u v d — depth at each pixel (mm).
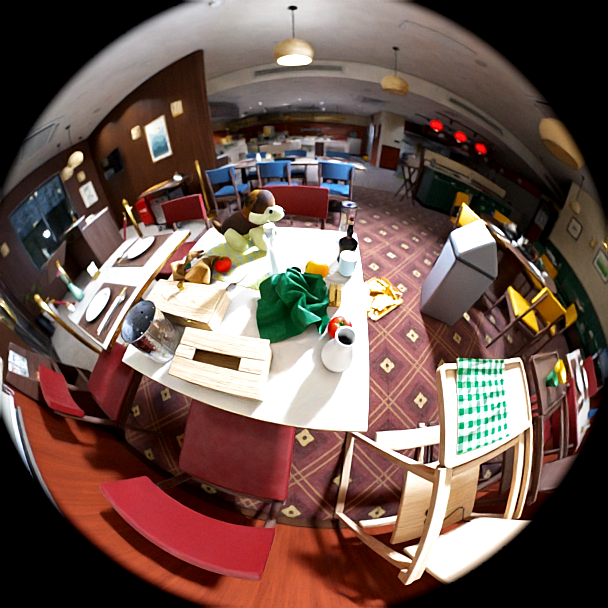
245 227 563
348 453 746
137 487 158
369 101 2865
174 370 298
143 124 1272
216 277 557
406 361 1090
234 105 3357
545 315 465
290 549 239
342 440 815
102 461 271
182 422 843
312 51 549
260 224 568
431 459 625
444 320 1232
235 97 2538
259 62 1287
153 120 1268
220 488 377
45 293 1095
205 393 335
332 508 542
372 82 1531
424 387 957
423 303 1307
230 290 516
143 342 294
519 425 155
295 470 712
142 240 770
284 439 489
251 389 285
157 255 681
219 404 323
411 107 2366
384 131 4366
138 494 138
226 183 2770
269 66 1433
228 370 306
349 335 306
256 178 2604
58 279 1449
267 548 116
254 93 2501
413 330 1239
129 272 622
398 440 554
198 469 389
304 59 721
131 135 1356
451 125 2356
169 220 1112
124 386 544
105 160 1506
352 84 1849
